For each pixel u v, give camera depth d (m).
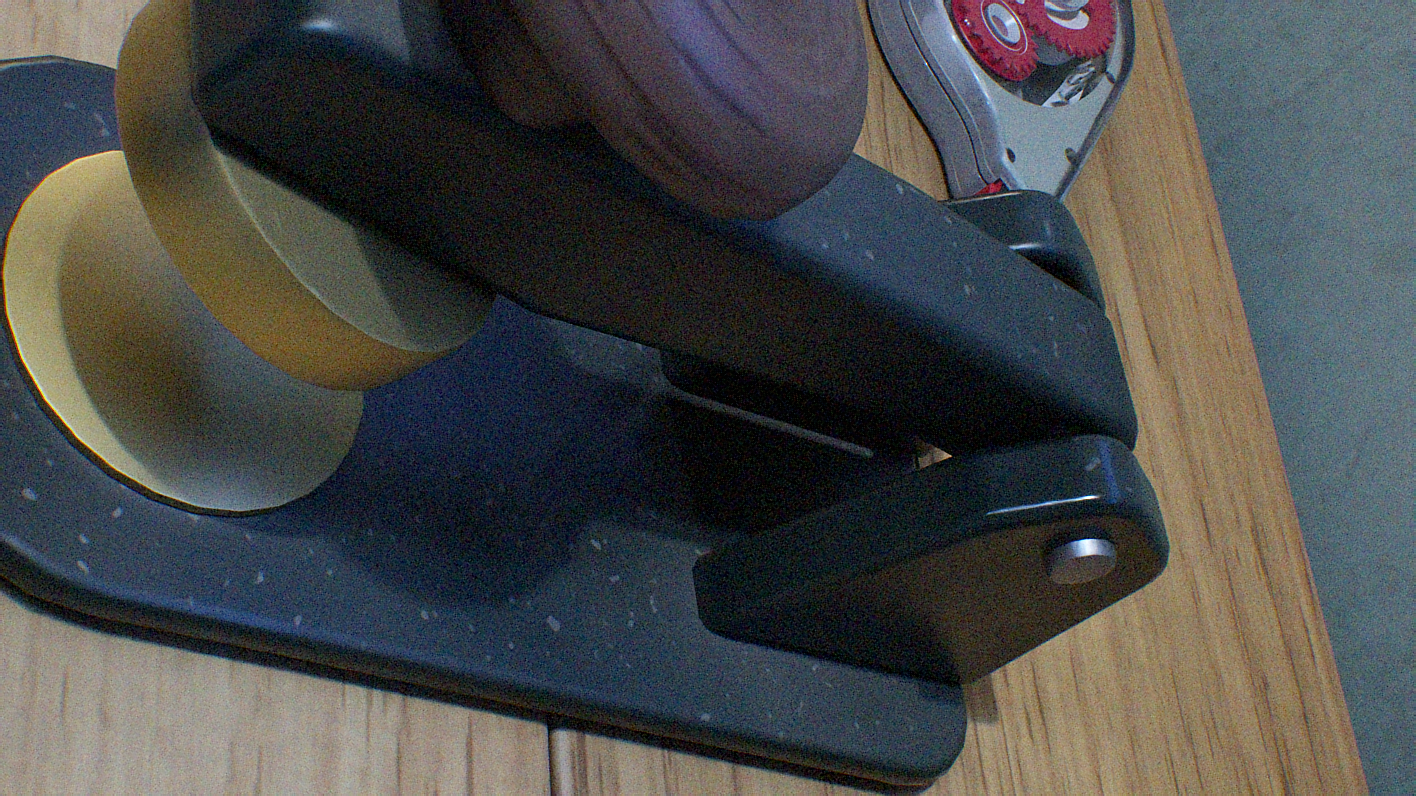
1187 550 0.338
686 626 0.244
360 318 0.183
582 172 0.186
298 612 0.209
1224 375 0.372
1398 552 0.370
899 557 0.236
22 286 0.203
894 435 0.281
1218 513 0.349
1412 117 0.394
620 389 0.255
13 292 0.202
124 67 0.183
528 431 0.242
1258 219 0.415
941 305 0.218
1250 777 0.320
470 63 0.176
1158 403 0.353
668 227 0.194
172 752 0.200
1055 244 0.249
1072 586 0.249
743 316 0.209
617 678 0.234
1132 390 0.349
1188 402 0.359
